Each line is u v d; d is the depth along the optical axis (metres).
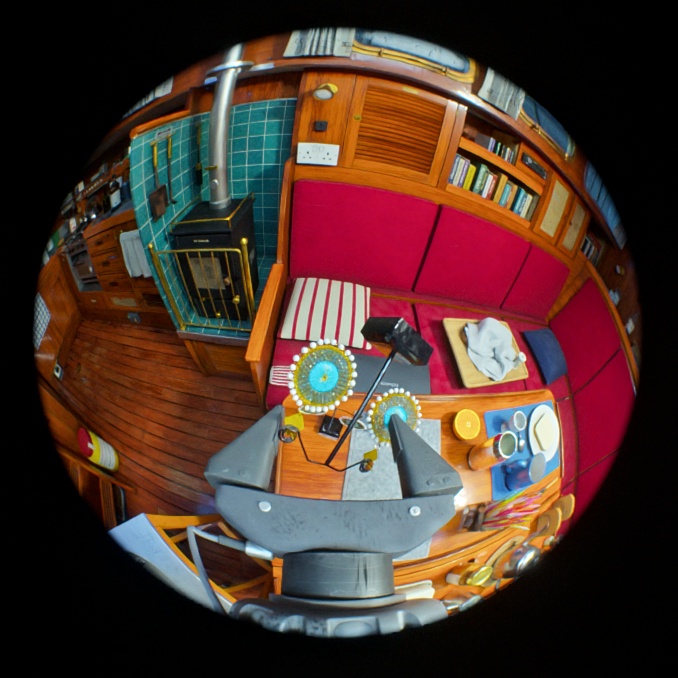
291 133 0.728
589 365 0.800
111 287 1.035
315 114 0.603
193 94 0.328
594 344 0.775
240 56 0.193
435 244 0.979
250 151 0.778
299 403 0.156
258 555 0.071
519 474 0.355
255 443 0.136
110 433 0.845
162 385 1.154
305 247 1.007
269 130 0.704
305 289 0.973
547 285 1.044
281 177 0.900
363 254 1.020
